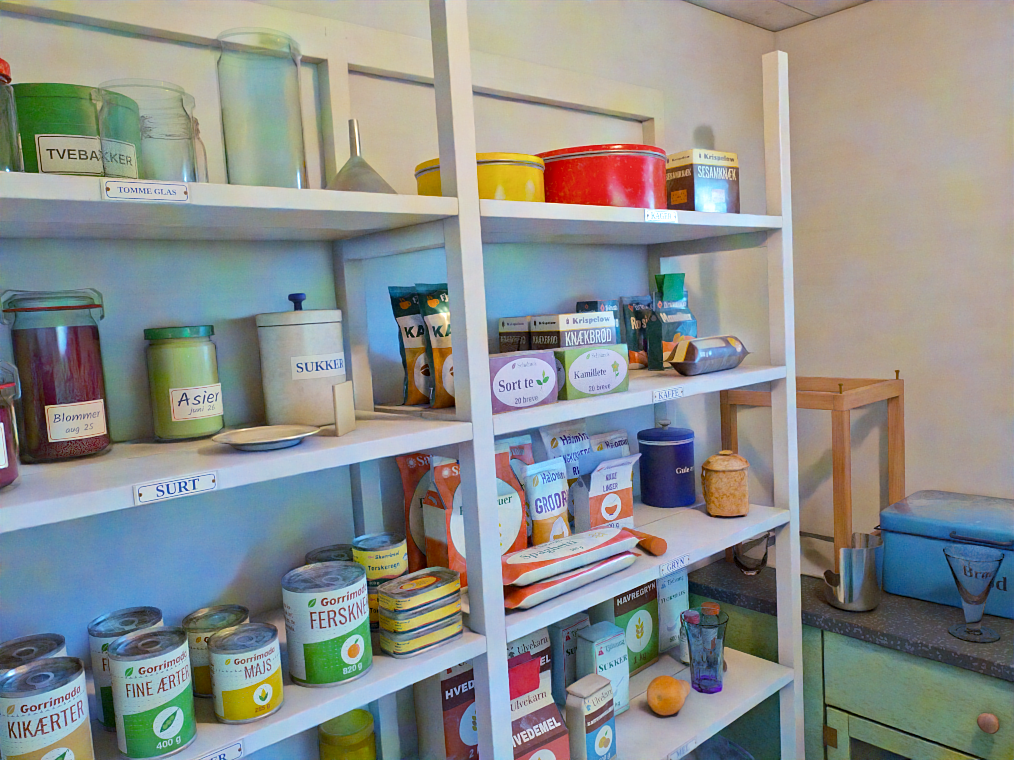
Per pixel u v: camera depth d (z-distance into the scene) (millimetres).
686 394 1300
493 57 1375
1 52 927
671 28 1753
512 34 1447
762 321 2040
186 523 1087
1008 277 1700
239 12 1077
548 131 1515
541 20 1493
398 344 1305
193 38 1049
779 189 1478
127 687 770
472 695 1273
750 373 1425
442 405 1169
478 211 998
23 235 918
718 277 1903
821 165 1978
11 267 941
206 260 1093
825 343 2020
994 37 1671
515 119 1458
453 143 971
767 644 1680
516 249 1471
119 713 778
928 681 1437
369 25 1250
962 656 1376
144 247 1039
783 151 1474
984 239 1726
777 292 1504
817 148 1981
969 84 1715
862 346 1950
